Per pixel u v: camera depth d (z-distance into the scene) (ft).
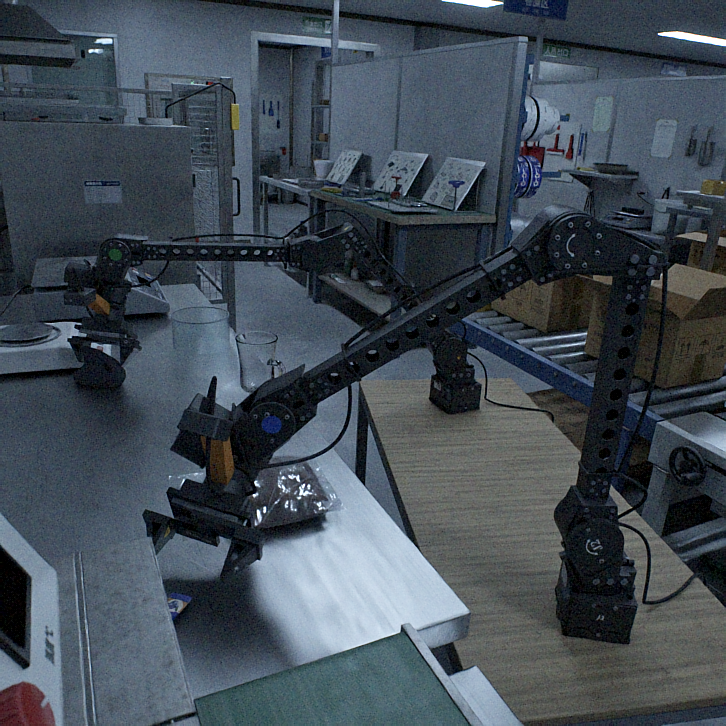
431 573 2.554
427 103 13.985
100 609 1.222
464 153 12.959
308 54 30.849
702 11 17.895
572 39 24.969
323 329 13.894
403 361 12.261
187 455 2.522
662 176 17.291
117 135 6.311
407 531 3.672
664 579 3.211
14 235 6.222
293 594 2.403
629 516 3.734
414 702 1.651
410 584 2.487
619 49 26.851
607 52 26.741
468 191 12.993
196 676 2.026
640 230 16.828
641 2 17.253
